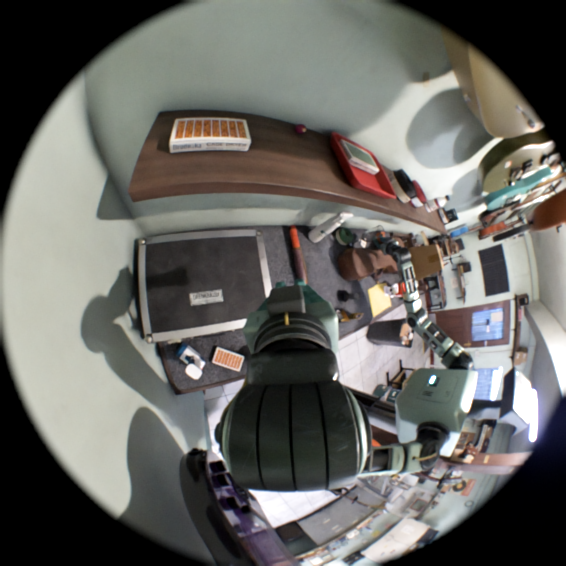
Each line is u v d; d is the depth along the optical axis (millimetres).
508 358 1135
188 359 396
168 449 186
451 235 1398
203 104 146
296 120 229
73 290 97
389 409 554
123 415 121
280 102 183
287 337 114
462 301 2311
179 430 303
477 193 514
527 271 889
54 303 55
